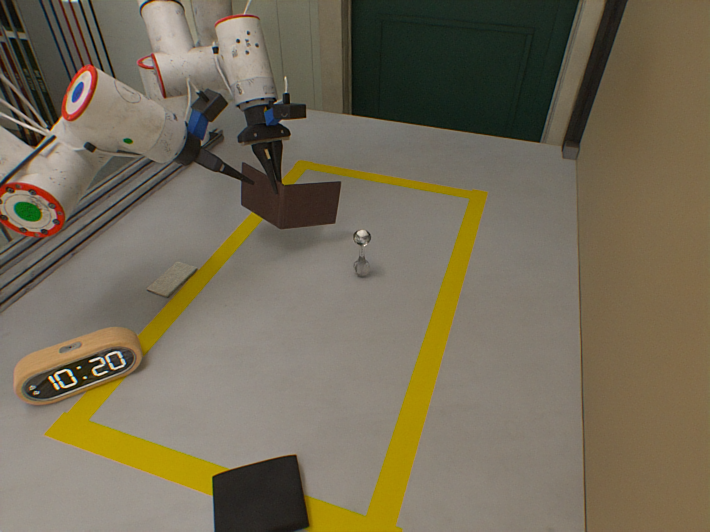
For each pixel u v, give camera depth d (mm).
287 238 1023
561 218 1091
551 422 689
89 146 638
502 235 1038
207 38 1138
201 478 621
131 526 576
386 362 770
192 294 887
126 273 931
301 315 849
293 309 860
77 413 693
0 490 608
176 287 891
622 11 1101
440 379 745
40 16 2446
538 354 785
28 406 702
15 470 628
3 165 554
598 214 893
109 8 2283
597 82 1208
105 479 620
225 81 869
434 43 1954
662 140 621
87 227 997
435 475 627
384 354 782
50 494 604
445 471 632
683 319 445
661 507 406
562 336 816
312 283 914
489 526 579
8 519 581
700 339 405
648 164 657
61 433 669
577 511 594
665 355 466
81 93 609
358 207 1119
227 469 631
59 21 2426
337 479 622
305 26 2022
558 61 1844
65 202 590
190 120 743
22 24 2350
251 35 798
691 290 442
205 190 1171
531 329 828
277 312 854
